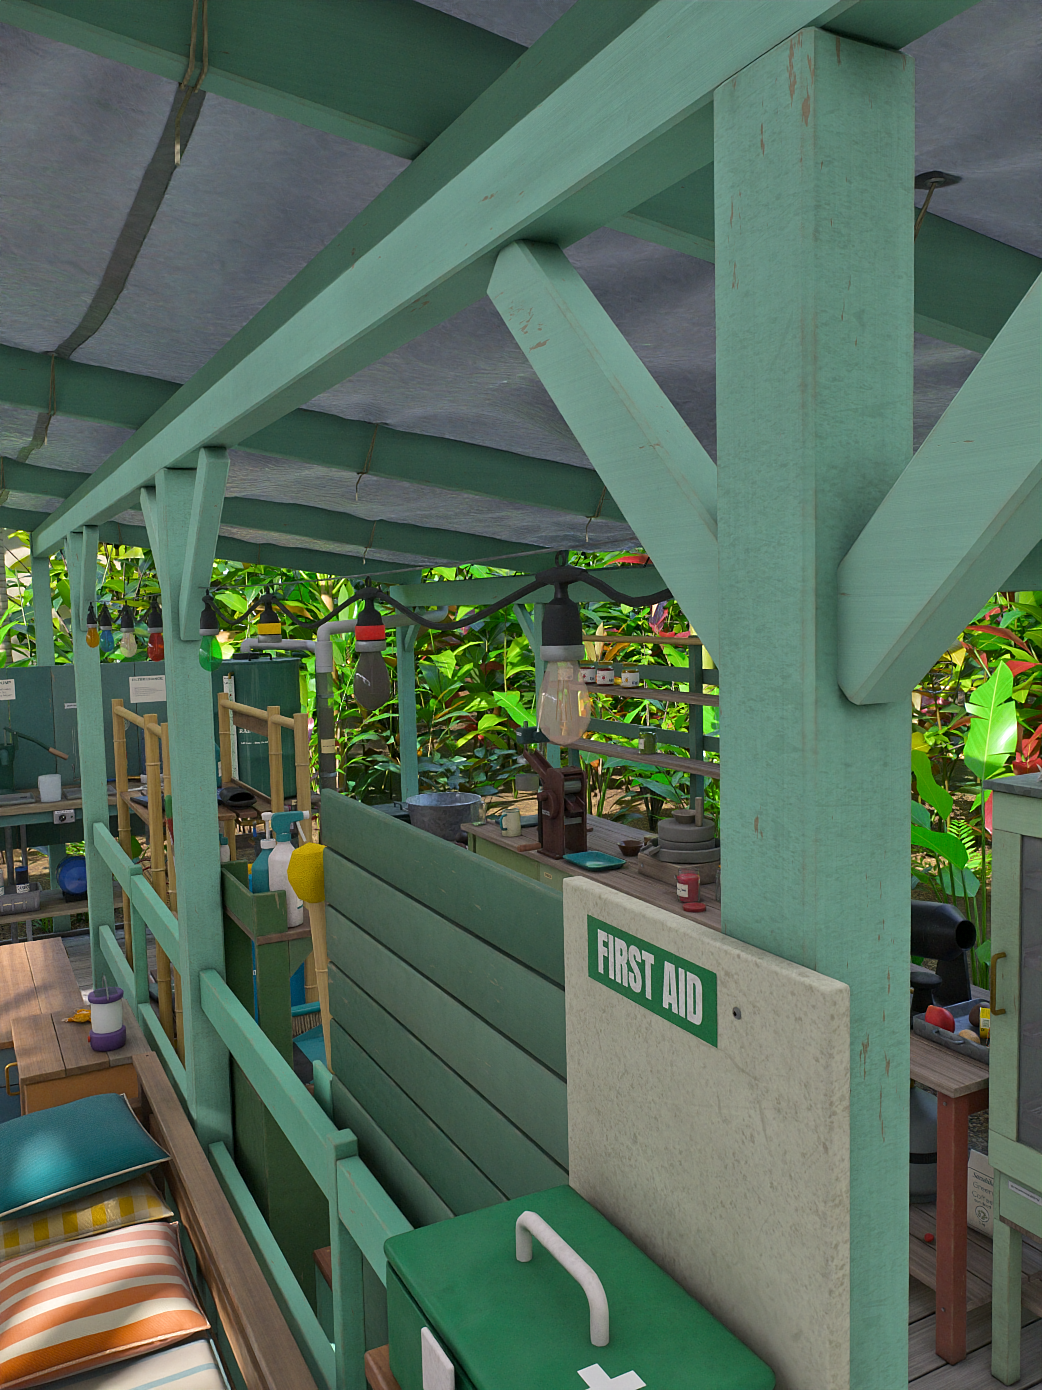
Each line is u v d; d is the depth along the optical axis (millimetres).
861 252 639
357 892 1673
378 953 1605
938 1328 2630
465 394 2321
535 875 4349
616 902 809
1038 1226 2427
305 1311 1948
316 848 1857
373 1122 1678
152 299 1865
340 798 1725
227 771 4288
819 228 623
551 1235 728
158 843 3461
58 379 2662
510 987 1220
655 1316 702
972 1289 2666
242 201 1509
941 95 1098
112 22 967
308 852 1845
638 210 1227
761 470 666
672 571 791
